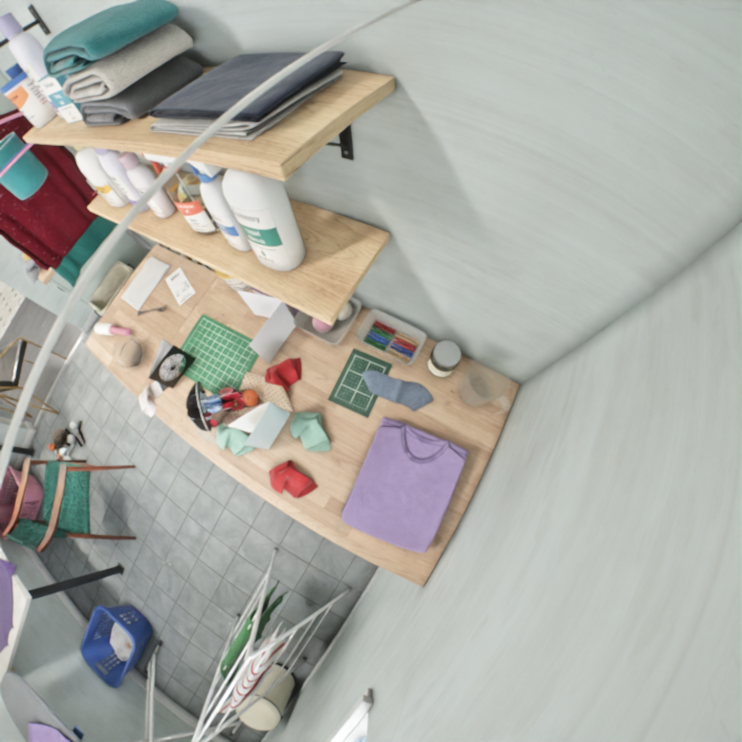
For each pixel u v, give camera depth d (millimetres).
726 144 155
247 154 247
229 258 605
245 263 599
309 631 1401
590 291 463
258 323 992
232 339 973
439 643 459
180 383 931
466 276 622
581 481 379
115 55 215
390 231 615
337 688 764
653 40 128
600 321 506
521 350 755
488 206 437
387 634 741
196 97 258
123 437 1752
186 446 1742
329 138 276
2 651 578
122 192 606
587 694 151
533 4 158
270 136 256
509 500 583
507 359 834
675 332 297
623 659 148
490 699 245
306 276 584
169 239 634
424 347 958
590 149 267
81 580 1101
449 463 800
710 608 110
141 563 1485
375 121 385
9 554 1188
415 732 298
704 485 175
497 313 677
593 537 290
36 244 870
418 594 742
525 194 380
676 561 164
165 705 1084
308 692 1057
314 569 1526
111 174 530
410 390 915
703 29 94
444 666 387
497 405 899
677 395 259
